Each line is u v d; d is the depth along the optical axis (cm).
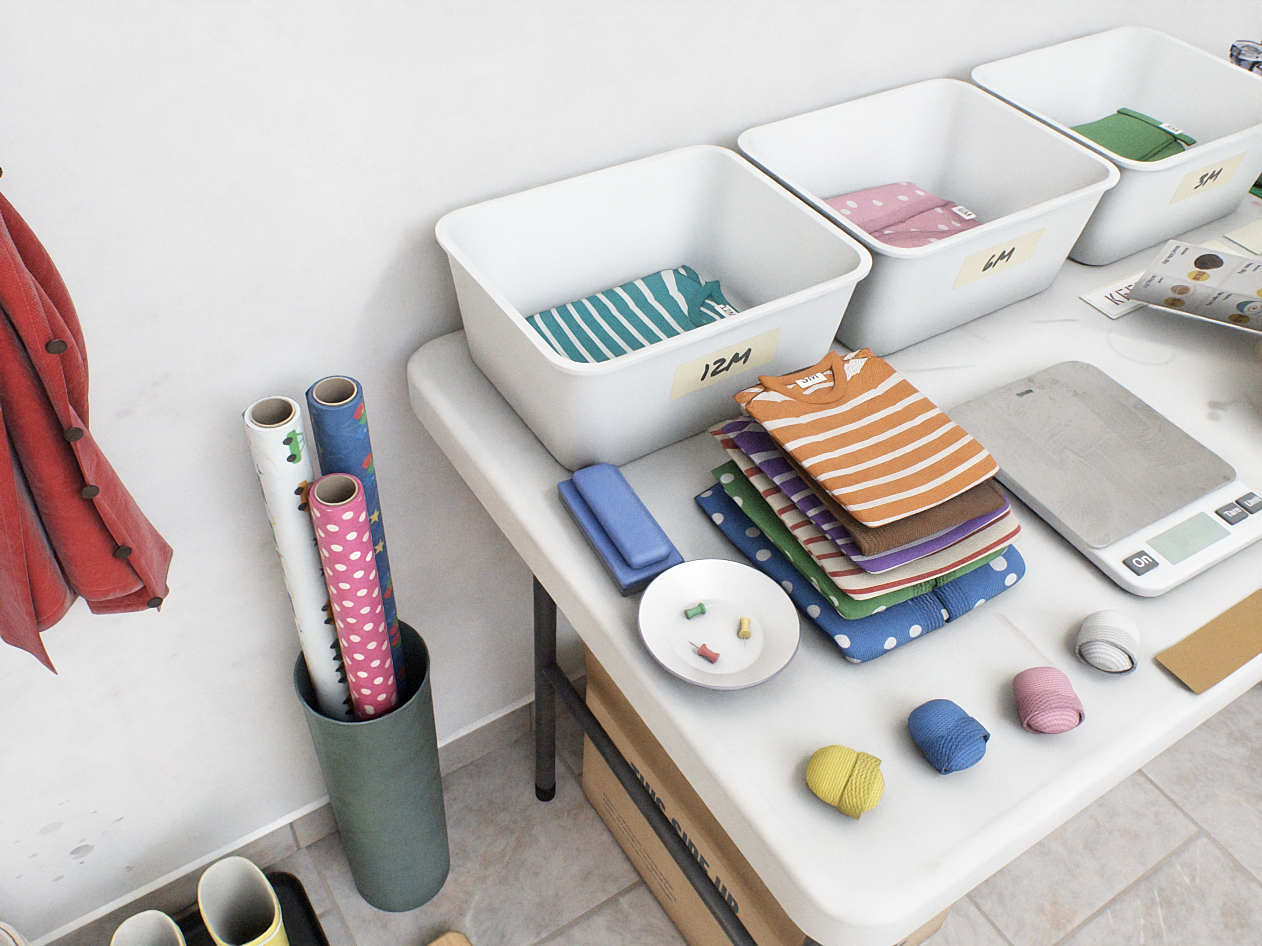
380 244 90.2
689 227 102.0
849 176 110.5
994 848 64.8
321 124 80.8
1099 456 86.9
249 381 91.4
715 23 95.2
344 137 82.5
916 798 66.8
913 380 95.8
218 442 93.5
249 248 83.8
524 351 80.7
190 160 77.1
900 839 64.8
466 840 141.2
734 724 69.8
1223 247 114.1
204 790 122.0
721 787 67.0
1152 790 151.8
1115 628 73.0
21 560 74.1
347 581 91.9
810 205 93.7
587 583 77.3
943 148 114.0
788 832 64.6
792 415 75.5
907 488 71.0
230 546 101.6
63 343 68.0
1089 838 146.1
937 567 72.3
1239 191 115.6
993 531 74.2
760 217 95.9
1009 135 107.3
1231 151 107.5
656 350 76.6
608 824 142.7
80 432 71.1
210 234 81.4
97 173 74.1
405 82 82.5
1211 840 147.0
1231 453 91.1
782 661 70.7
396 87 82.3
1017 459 86.1
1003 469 85.2
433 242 93.0
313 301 90.0
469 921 133.8
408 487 110.0
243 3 72.5
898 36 108.9
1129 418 90.5
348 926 132.7
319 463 91.8
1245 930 138.2
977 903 139.0
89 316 80.1
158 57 71.7
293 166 81.7
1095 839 146.1
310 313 90.6
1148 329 103.2
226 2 71.9
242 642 110.5
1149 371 98.6
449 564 121.2
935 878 63.0
